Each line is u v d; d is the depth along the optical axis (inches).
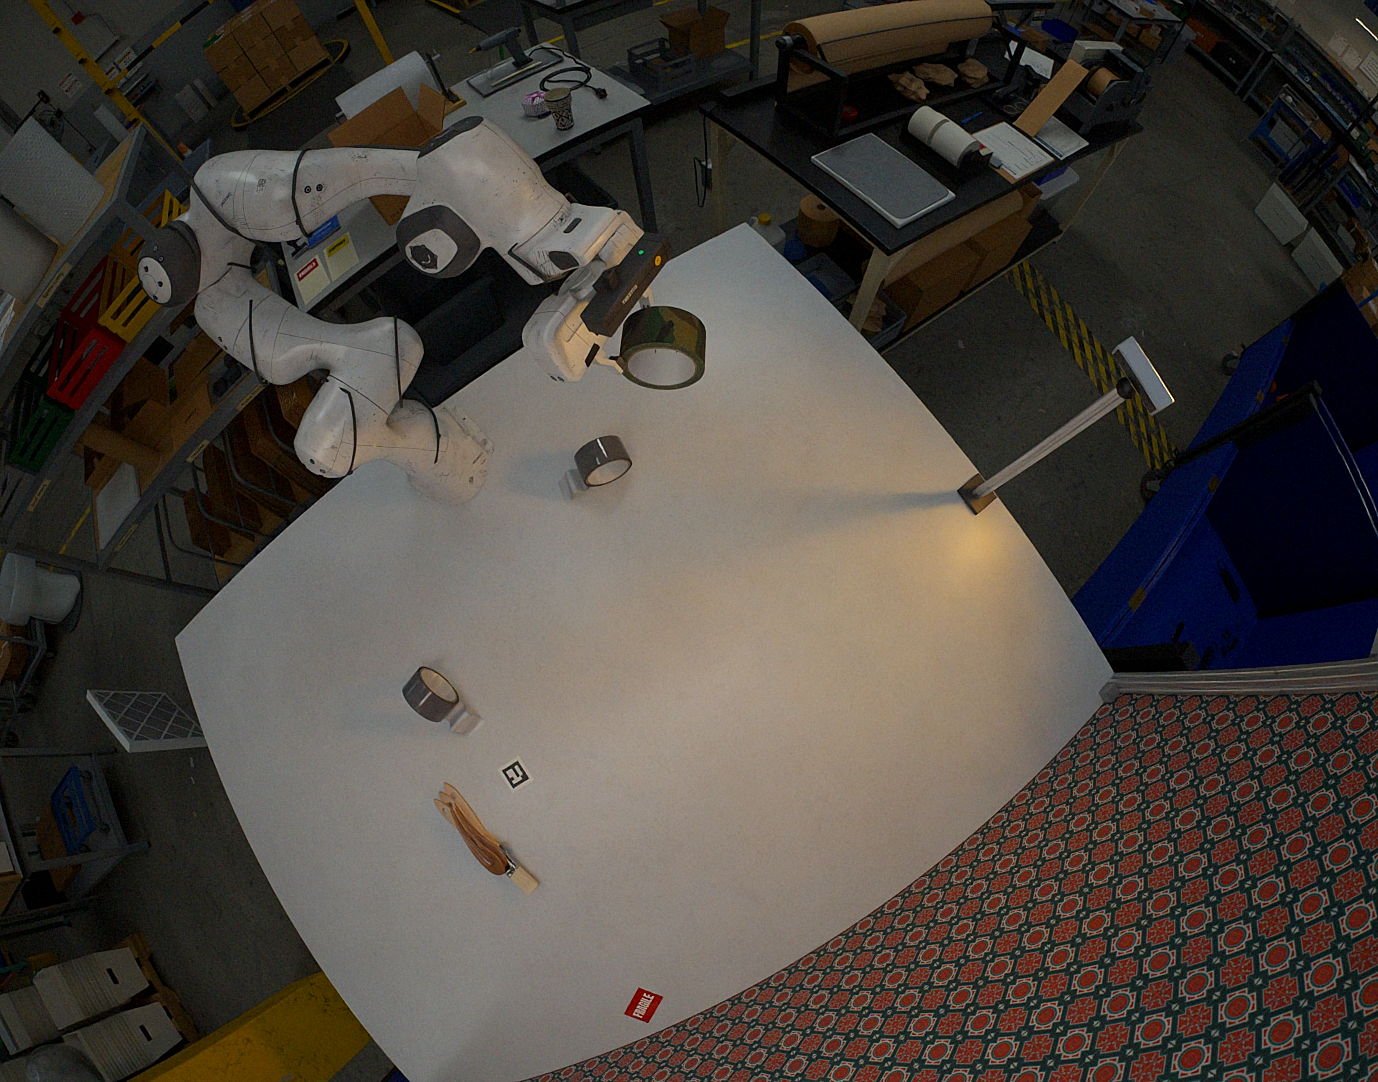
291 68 110.57
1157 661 32.90
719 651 34.44
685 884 30.70
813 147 48.15
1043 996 13.90
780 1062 19.40
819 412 38.13
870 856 30.45
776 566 35.59
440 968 29.23
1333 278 73.14
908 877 29.84
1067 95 44.25
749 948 29.26
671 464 37.71
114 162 24.05
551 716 33.90
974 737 31.93
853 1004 21.34
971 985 17.51
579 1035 27.69
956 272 65.22
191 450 46.58
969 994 17.01
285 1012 43.29
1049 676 32.49
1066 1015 12.07
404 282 73.49
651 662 34.48
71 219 19.71
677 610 35.23
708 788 32.29
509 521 37.34
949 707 32.58
